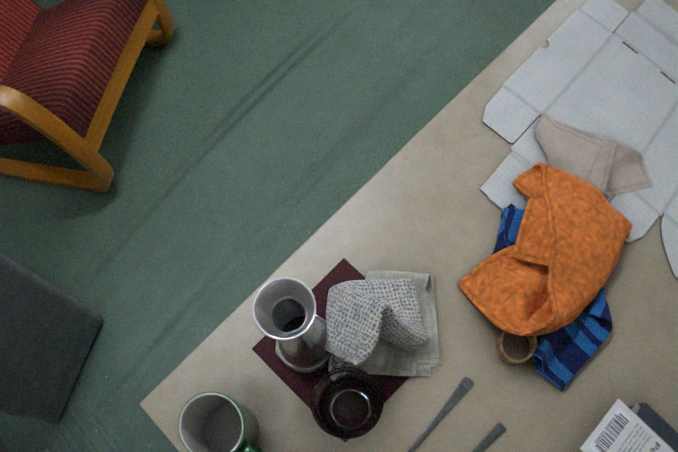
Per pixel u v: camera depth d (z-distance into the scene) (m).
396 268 0.782
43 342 1.308
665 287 0.740
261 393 0.735
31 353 1.268
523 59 0.891
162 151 1.762
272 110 1.783
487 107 0.858
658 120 0.833
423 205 0.812
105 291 1.610
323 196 1.666
